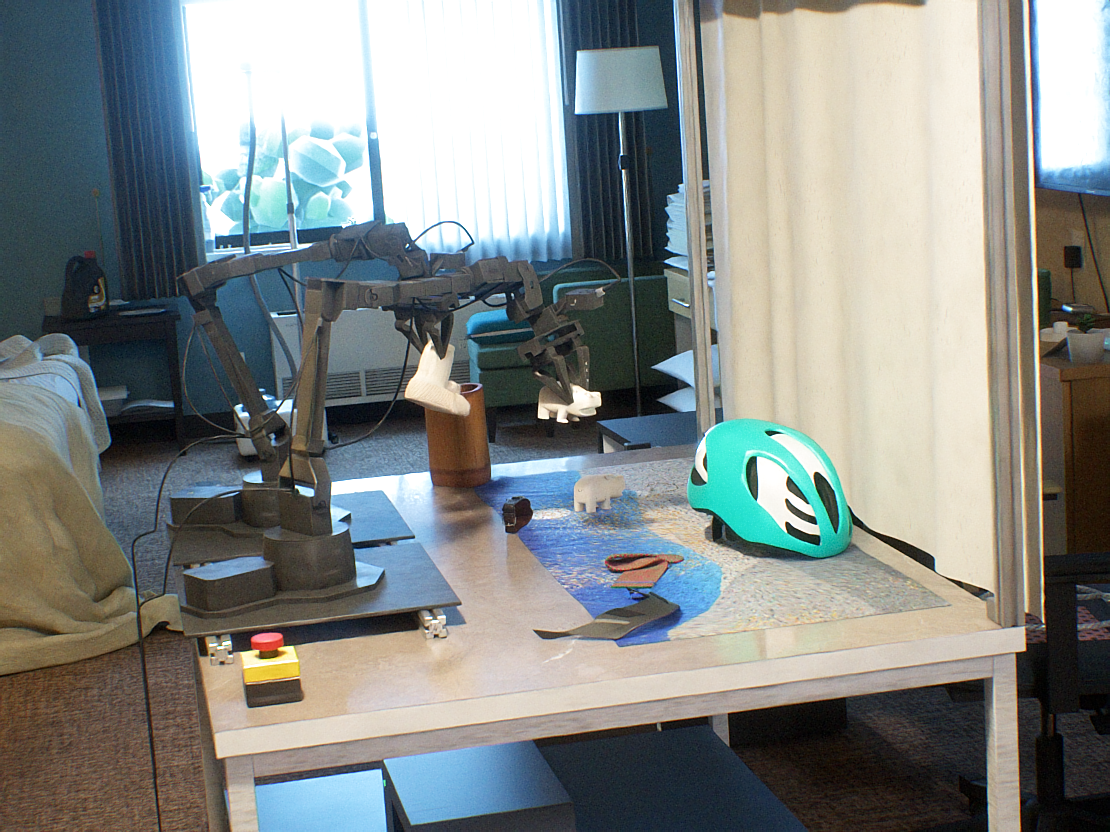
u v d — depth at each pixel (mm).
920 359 3055
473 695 2566
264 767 2522
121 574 5924
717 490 3151
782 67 3498
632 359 8674
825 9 3281
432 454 3819
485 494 3721
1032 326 2658
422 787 3343
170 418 8659
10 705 5362
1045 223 5969
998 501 2675
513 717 2571
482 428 3803
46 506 5645
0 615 5642
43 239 8821
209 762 3909
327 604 2900
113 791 4666
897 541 3696
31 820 4517
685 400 8183
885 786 4383
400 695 2585
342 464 8270
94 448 6286
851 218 3263
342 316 8915
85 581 5775
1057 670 3499
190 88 8951
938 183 2867
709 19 3881
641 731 4563
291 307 9082
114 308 8845
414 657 2744
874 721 4797
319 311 2958
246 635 2904
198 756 4866
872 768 4494
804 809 4284
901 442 3150
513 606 2963
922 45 2920
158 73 8602
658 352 8693
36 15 8673
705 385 4027
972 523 2896
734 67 3734
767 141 3588
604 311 8619
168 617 5922
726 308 3949
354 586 2953
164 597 5950
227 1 8842
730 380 3956
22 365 7144
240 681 2689
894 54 3006
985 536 2873
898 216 3060
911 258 3040
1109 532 4852
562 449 8278
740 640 2723
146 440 9032
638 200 9012
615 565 3134
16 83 8699
